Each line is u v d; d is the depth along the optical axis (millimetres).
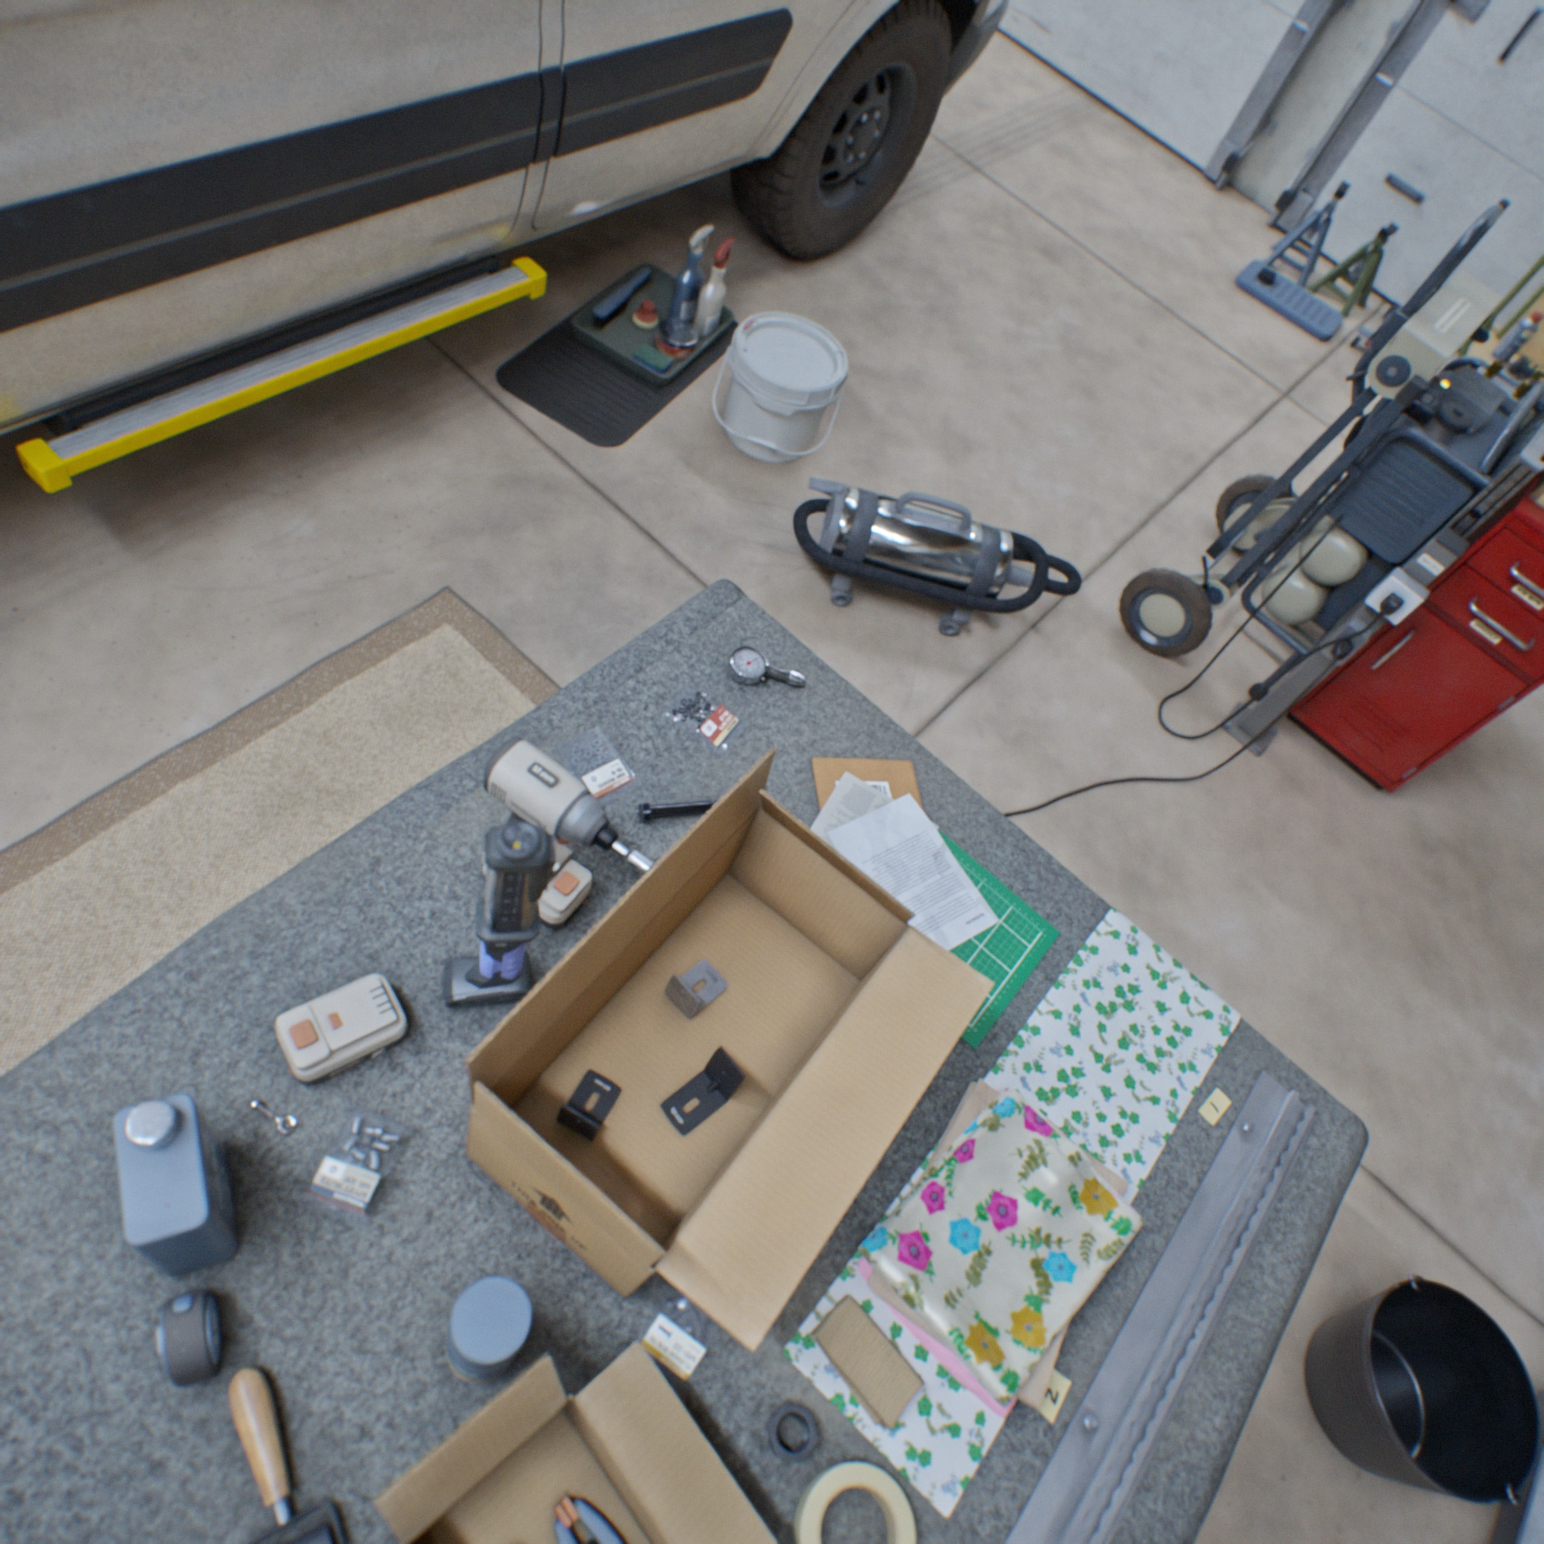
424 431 2730
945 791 1543
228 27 1654
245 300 2027
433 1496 864
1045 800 2624
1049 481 3274
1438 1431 2027
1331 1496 1953
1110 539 3205
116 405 2004
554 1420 1027
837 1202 1016
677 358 3109
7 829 1966
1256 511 2742
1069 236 4077
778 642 1608
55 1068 1076
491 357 2932
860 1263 1166
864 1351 1116
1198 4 4320
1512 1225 2342
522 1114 1164
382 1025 1130
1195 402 3707
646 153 2566
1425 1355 2079
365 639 2362
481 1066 941
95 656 2185
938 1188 1212
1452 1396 2032
